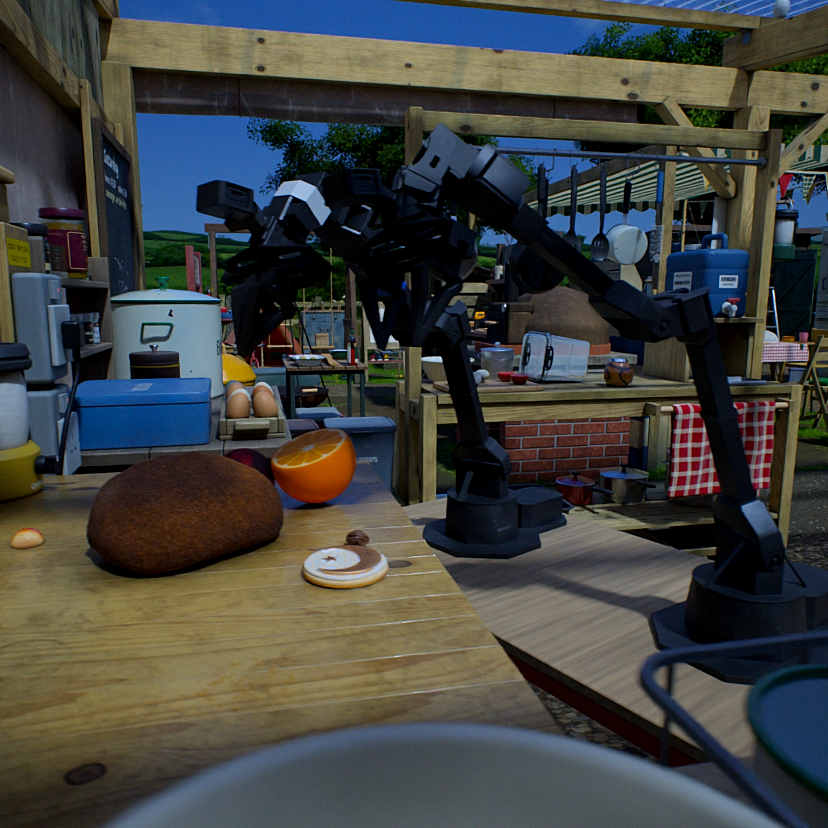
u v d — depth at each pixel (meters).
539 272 2.518
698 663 0.796
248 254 0.759
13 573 0.614
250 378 4.003
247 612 0.539
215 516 0.629
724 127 21.199
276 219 0.745
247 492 0.665
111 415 1.109
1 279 0.914
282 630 0.509
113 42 2.259
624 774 0.121
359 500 0.838
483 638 0.498
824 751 0.263
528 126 2.349
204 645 0.487
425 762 0.131
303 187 0.757
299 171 27.090
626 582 1.041
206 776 0.119
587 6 2.528
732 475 0.801
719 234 2.510
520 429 4.225
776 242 2.610
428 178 0.695
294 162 27.191
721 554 0.870
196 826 0.115
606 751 0.125
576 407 2.308
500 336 4.356
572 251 0.741
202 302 1.618
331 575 0.582
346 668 0.457
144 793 0.341
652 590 1.013
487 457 1.171
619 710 0.731
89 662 0.464
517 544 1.176
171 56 2.302
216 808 0.117
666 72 2.674
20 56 1.388
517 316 4.258
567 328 4.189
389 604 0.553
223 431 1.189
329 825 0.128
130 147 2.277
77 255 1.305
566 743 0.128
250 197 0.706
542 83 2.579
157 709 0.411
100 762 0.364
